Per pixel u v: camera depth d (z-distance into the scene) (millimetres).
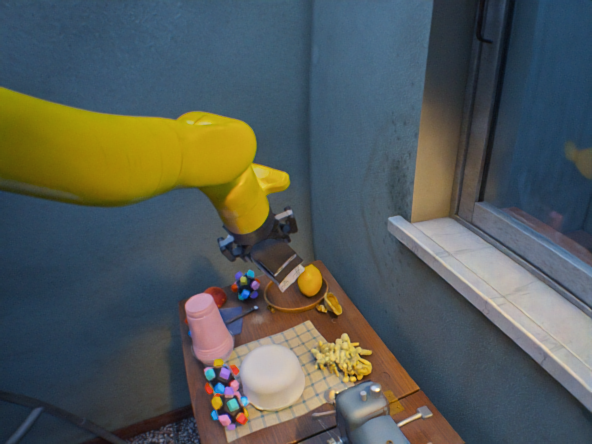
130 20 637
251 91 875
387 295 891
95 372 1011
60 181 171
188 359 720
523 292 556
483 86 558
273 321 855
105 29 628
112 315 959
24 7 583
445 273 602
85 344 944
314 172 1106
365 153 778
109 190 193
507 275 589
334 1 692
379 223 817
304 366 757
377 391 445
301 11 801
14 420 947
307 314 889
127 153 193
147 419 1251
